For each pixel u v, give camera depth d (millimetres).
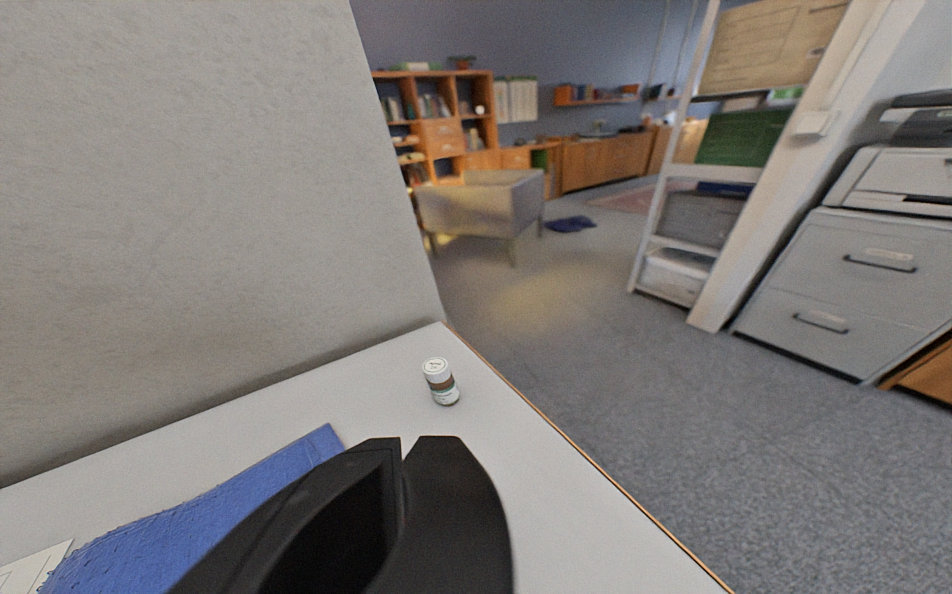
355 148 236
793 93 6733
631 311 1570
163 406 268
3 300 183
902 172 800
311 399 264
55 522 191
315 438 226
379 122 235
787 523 746
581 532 165
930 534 706
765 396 1065
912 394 1019
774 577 664
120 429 259
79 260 191
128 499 200
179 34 164
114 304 212
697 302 1362
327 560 78
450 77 2493
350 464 98
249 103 192
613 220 2869
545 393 1152
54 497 206
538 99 3333
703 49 963
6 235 170
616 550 157
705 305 1338
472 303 1764
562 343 1395
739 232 1096
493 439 217
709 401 1065
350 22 196
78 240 186
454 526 69
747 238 1085
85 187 176
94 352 221
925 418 949
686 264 1426
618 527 166
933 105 726
